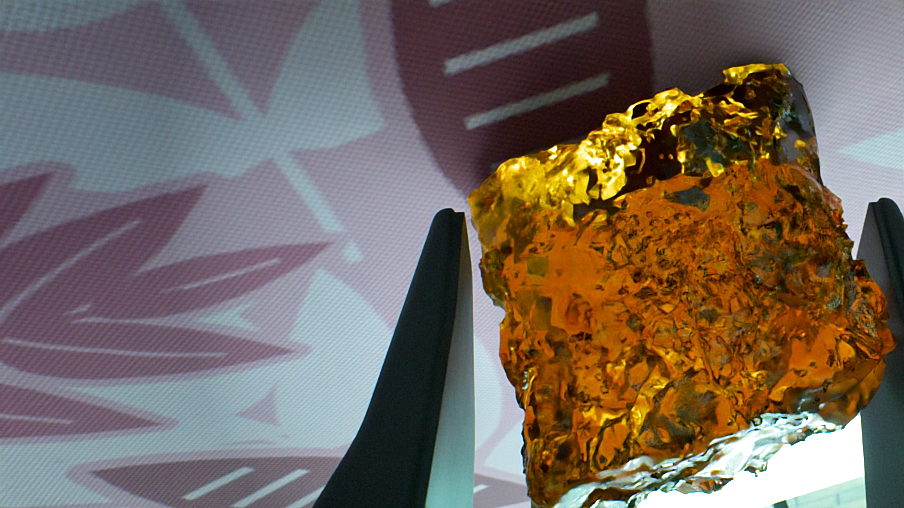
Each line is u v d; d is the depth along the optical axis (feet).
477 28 0.375
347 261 0.465
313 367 0.528
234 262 0.443
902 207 0.562
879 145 0.508
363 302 0.494
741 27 0.413
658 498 0.835
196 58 0.351
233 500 0.621
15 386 0.471
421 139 0.414
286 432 0.574
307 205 0.427
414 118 0.403
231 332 0.484
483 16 0.371
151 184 0.392
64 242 0.405
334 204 0.431
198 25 0.340
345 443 0.603
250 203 0.416
